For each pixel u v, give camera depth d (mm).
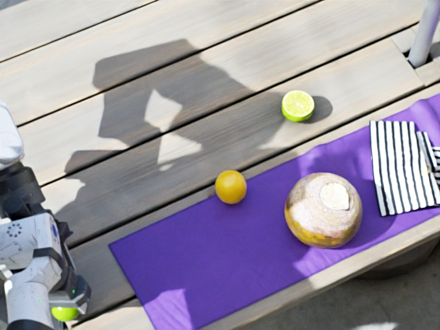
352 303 2934
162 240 2180
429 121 2313
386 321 2912
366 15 2456
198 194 2233
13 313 1764
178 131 2302
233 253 2169
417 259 2927
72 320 2098
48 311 1782
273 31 2430
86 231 2187
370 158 2280
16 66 2370
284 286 2139
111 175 2249
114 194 2228
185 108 2330
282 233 2193
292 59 2396
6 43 2785
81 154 2271
